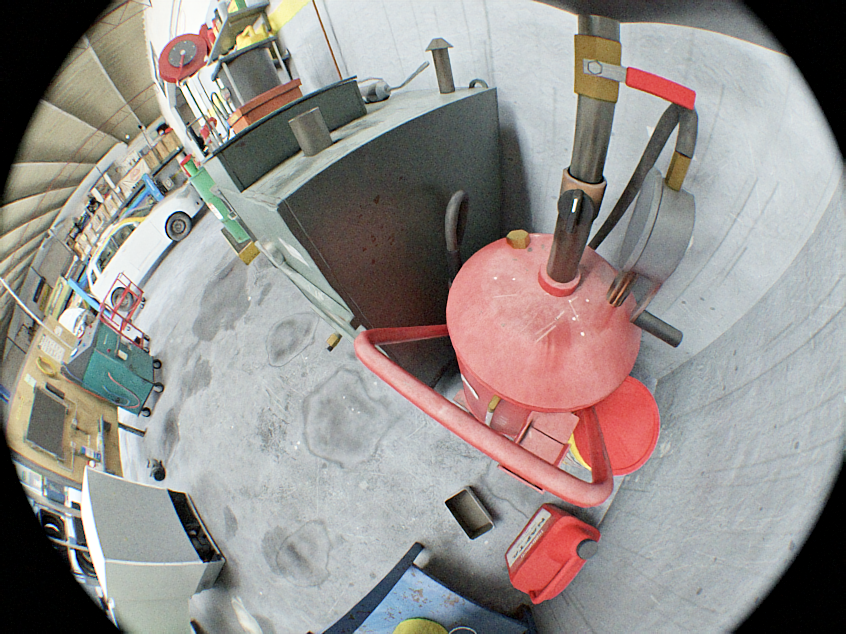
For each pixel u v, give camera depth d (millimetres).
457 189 522
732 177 209
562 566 401
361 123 387
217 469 974
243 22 394
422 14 356
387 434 1000
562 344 312
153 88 2133
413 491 846
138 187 4530
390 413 1051
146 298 2784
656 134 166
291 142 365
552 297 351
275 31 513
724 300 393
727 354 388
